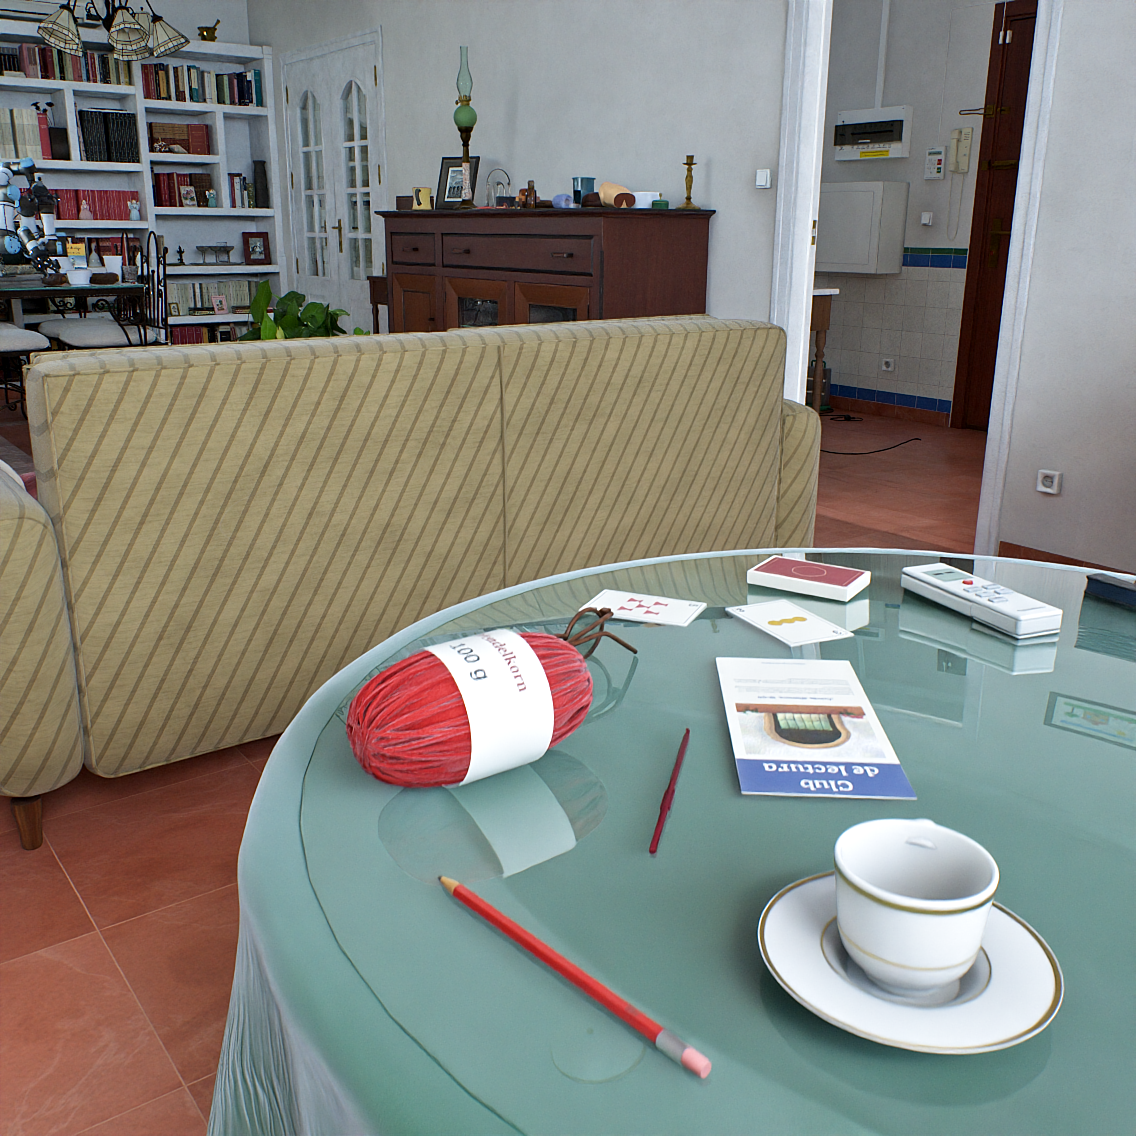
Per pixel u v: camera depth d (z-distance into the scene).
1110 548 3.315
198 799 2.093
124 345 5.735
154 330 7.321
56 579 1.796
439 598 2.236
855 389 6.588
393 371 2.064
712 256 4.427
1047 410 3.401
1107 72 3.092
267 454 1.949
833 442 5.649
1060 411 3.368
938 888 0.489
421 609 2.217
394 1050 0.441
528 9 5.099
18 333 5.472
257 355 1.928
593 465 2.394
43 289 5.601
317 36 6.786
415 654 0.647
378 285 6.031
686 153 4.447
